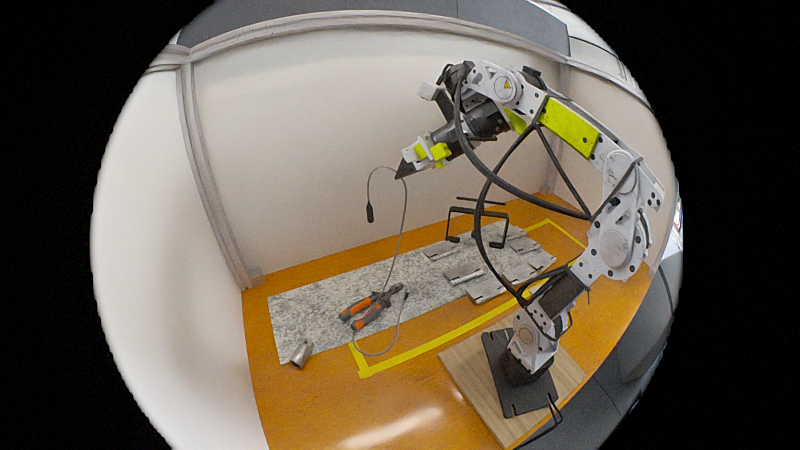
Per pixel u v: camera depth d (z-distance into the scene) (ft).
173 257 1.065
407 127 2.343
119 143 0.521
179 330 0.902
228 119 1.649
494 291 2.207
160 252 0.924
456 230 3.012
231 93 1.547
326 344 1.912
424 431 1.371
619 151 0.599
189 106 1.337
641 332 2.862
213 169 1.796
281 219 2.314
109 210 0.490
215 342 1.287
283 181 2.138
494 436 1.266
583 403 3.027
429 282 2.388
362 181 2.464
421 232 3.005
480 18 3.475
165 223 1.038
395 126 2.291
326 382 1.670
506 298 2.190
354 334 1.983
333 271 2.562
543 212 3.285
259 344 1.899
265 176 2.042
